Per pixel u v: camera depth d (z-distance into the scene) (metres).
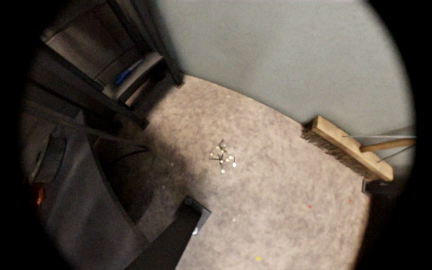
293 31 0.142
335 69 0.142
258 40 0.204
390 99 0.086
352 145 0.200
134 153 0.368
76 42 0.184
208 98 0.447
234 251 0.214
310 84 0.212
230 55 0.292
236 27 0.201
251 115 0.391
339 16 0.074
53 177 0.142
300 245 0.190
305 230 0.207
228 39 0.244
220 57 0.321
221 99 0.437
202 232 0.248
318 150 0.303
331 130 0.229
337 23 0.084
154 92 0.515
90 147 0.171
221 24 0.211
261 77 0.301
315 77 0.188
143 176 0.335
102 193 0.125
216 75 0.420
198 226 0.251
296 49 0.169
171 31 0.302
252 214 0.257
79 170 0.148
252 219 0.251
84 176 0.141
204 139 0.372
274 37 0.176
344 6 0.060
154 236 0.245
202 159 0.343
